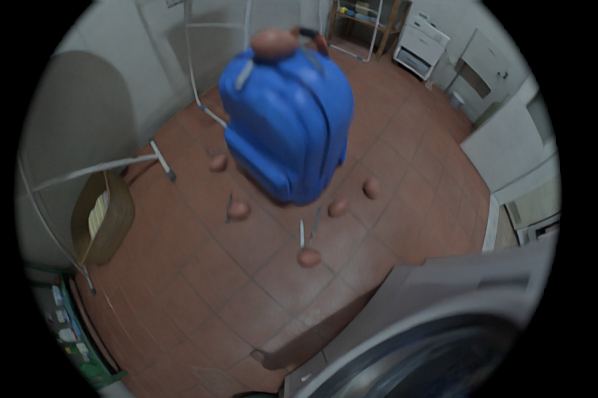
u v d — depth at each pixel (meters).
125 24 0.179
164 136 0.714
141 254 0.530
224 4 0.421
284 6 0.615
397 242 0.555
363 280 0.517
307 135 0.259
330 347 0.403
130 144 0.625
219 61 0.716
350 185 0.626
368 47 1.063
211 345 0.430
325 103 0.231
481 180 0.649
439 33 0.445
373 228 0.575
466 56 0.440
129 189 0.623
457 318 0.119
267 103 0.240
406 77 0.923
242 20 0.571
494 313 0.056
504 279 0.077
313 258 0.492
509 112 0.238
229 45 0.669
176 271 0.520
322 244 0.560
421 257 0.531
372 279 0.516
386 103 0.787
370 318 0.391
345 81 0.240
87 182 0.441
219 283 0.515
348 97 0.251
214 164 0.593
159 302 0.472
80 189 0.429
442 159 0.680
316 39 0.214
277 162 0.372
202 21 0.440
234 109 0.318
